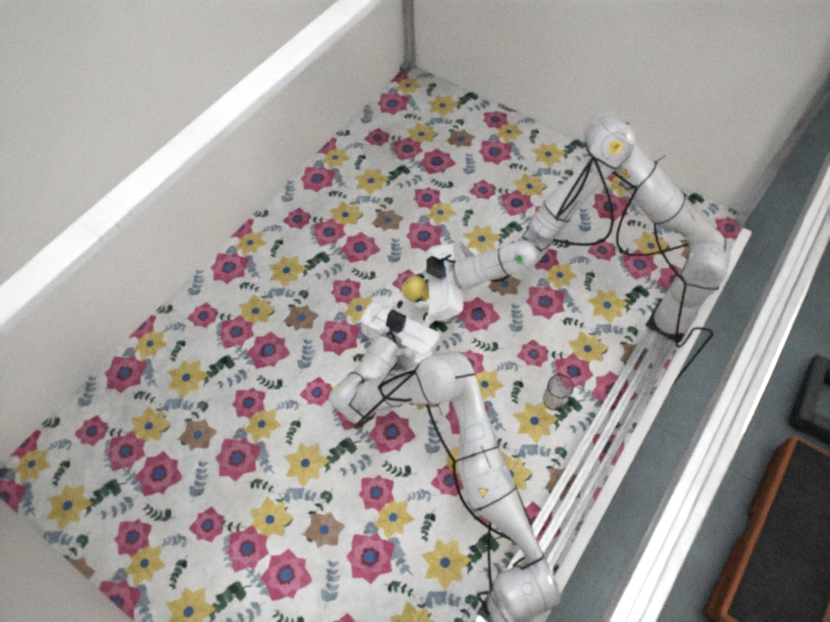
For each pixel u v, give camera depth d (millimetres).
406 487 1578
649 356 1727
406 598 1450
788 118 1671
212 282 1892
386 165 2112
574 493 1543
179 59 1473
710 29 1619
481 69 2181
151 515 1553
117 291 1677
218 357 1767
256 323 1819
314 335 1797
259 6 1600
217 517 1548
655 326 1762
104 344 1734
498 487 1165
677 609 2104
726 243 1498
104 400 1708
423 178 2081
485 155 2127
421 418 1668
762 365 563
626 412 1665
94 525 1542
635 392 1693
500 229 1971
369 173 2096
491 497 1161
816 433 2357
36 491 1586
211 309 1845
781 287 603
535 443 1628
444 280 1584
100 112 1364
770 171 1787
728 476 2324
